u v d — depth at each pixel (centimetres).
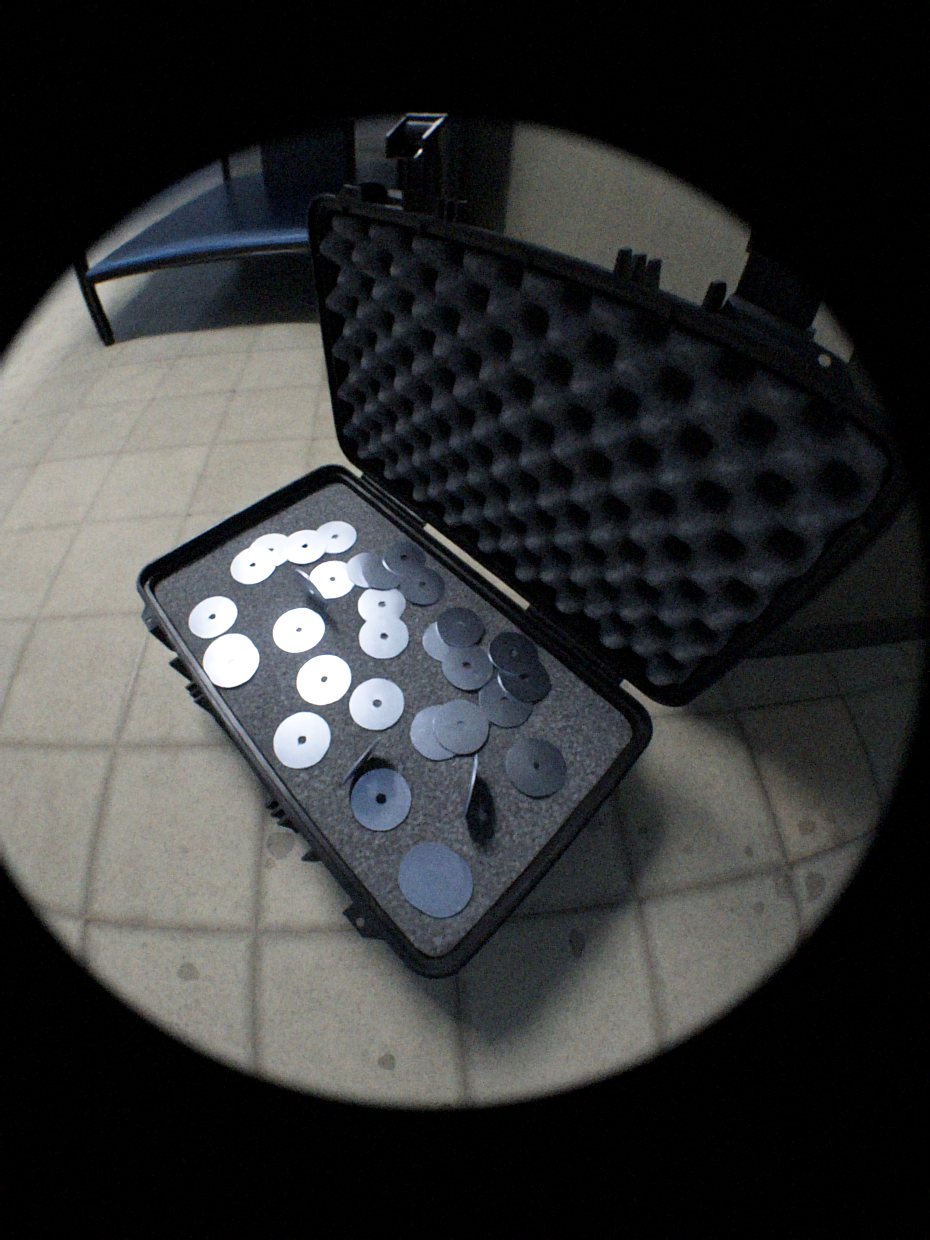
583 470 32.5
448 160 172.4
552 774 37.3
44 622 59.3
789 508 22.5
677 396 24.7
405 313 36.3
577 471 32.7
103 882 41.5
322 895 42.5
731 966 38.2
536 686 41.9
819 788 48.7
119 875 42.1
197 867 43.3
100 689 54.0
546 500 35.7
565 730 39.9
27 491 75.5
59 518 71.3
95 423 87.6
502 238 24.4
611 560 35.0
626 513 32.6
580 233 57.2
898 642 60.9
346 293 39.8
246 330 111.7
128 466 79.0
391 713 40.2
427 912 31.4
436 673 42.7
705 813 47.5
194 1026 34.5
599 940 40.5
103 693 53.7
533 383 31.8
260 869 43.6
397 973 38.8
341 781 33.2
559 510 36.0
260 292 128.0
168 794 47.3
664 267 39.6
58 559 66.0
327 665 42.7
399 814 35.4
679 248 36.5
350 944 40.1
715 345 20.9
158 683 54.8
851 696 55.8
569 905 42.5
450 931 30.9
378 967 39.1
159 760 49.4
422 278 32.8
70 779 47.3
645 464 28.9
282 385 95.0
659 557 31.6
